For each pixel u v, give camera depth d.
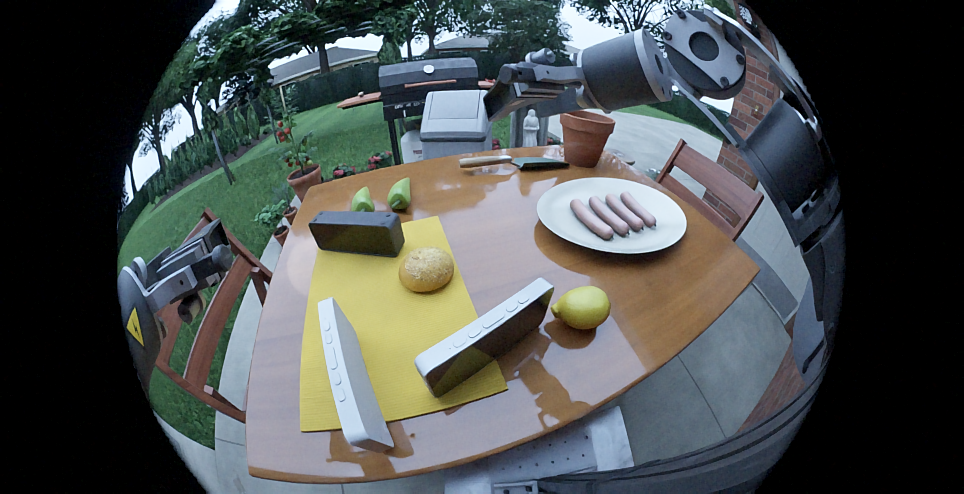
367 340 0.274
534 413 0.217
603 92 0.147
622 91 0.137
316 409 0.203
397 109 1.457
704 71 0.082
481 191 0.541
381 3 2.366
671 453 0.605
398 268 0.364
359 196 0.445
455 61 1.468
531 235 0.425
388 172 0.638
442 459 0.183
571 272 0.360
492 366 0.254
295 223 0.474
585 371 0.247
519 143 2.534
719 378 0.789
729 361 0.838
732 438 0.062
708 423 0.646
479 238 0.420
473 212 0.479
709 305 0.294
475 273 0.362
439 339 0.279
